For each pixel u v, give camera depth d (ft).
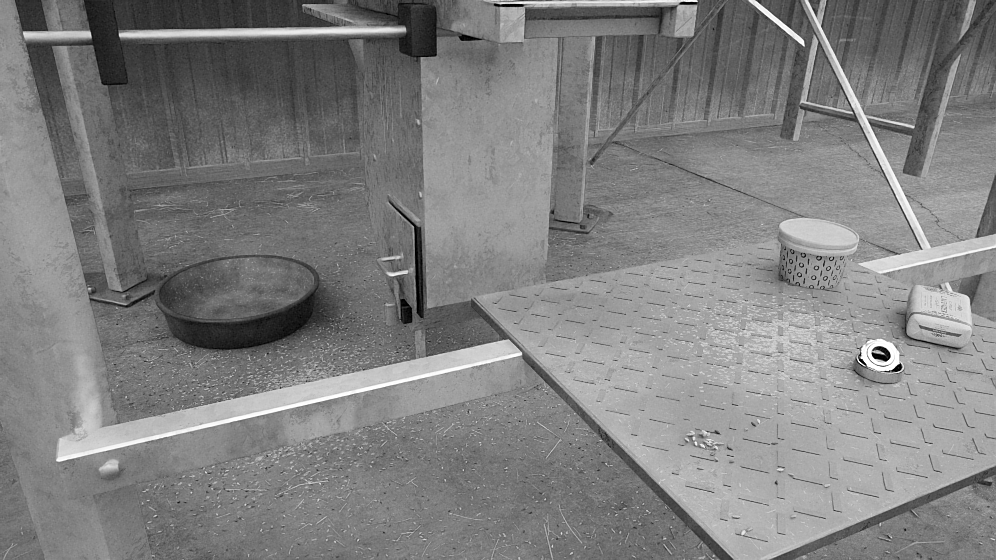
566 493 4.002
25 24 7.753
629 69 11.248
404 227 4.556
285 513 3.817
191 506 3.852
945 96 5.469
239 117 8.983
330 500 3.913
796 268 2.963
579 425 4.581
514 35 2.925
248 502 3.887
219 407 2.153
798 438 2.042
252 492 3.958
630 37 11.026
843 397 2.239
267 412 2.144
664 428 2.071
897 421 2.129
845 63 13.124
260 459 4.211
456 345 5.476
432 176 4.227
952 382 2.333
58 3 5.149
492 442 4.403
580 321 2.656
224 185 9.000
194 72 8.629
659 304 2.800
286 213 8.107
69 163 8.436
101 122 5.634
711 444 2.008
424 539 3.656
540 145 4.463
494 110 4.236
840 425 2.104
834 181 9.734
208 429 2.080
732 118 12.479
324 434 2.259
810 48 6.442
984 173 10.241
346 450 4.304
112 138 5.752
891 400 2.230
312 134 9.514
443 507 3.881
